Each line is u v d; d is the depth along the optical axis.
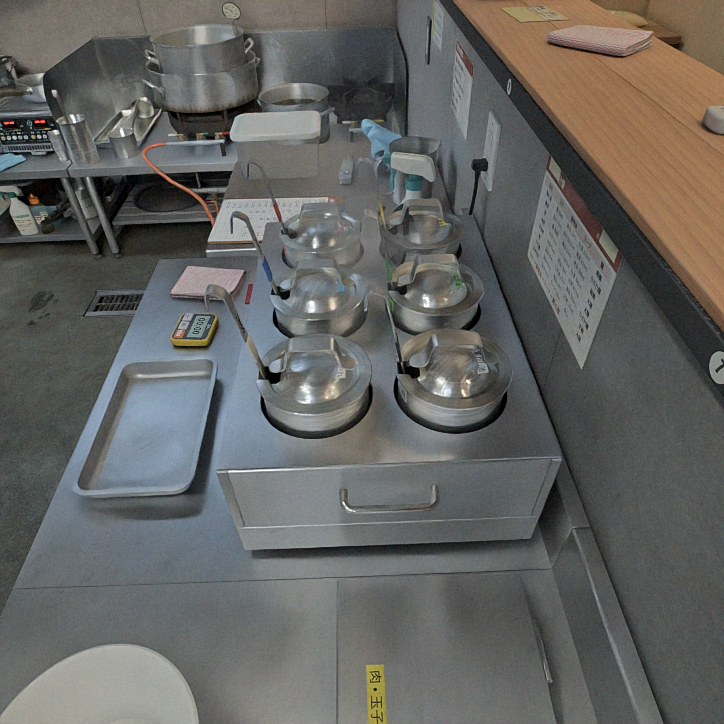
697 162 0.522
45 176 2.378
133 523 0.723
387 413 0.608
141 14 2.612
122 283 2.546
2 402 1.995
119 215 2.771
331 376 0.590
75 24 2.632
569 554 0.603
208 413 0.865
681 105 0.639
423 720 0.508
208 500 0.747
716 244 0.413
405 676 0.536
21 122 2.376
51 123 2.381
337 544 0.670
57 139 2.345
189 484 0.735
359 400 0.590
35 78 2.488
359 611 0.584
